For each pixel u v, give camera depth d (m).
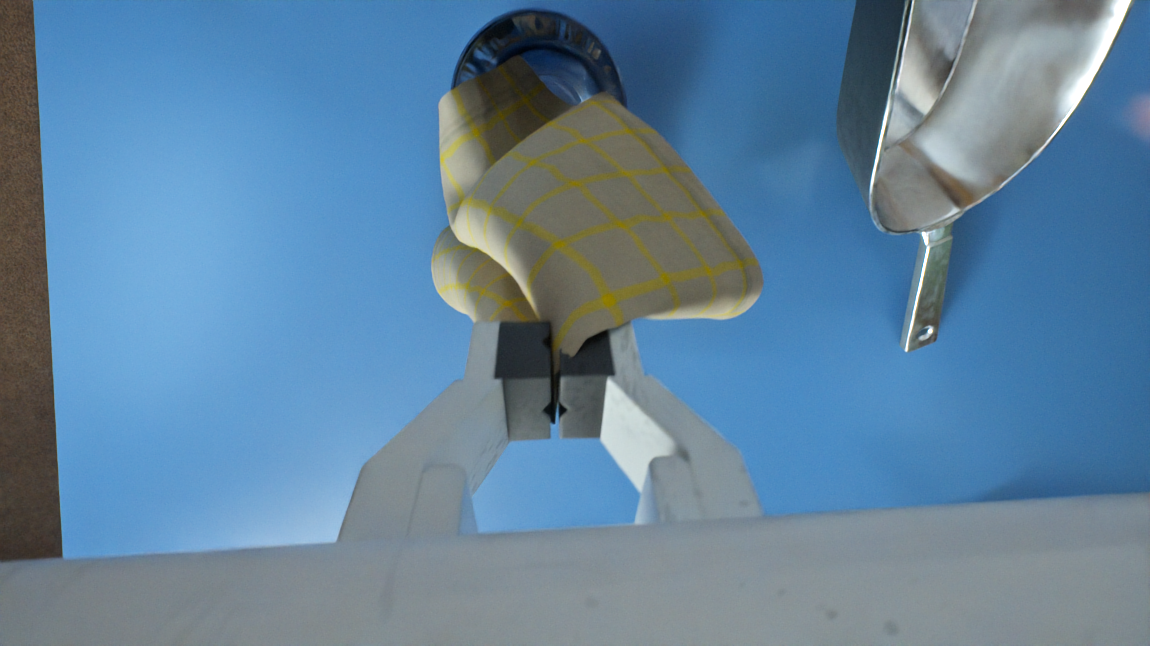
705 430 0.069
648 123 0.275
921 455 0.391
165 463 0.343
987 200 0.307
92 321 0.298
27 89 0.929
